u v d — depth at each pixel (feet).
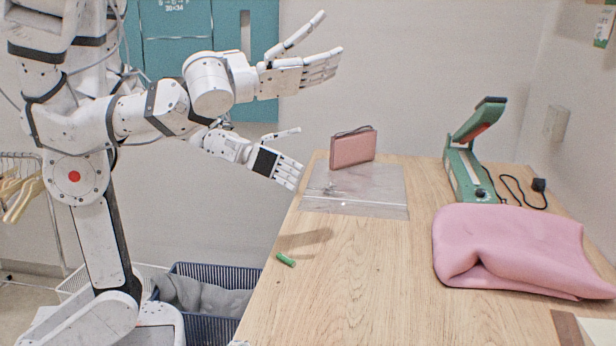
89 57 3.340
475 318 2.583
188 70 2.803
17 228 8.285
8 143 7.449
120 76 4.203
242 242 7.065
